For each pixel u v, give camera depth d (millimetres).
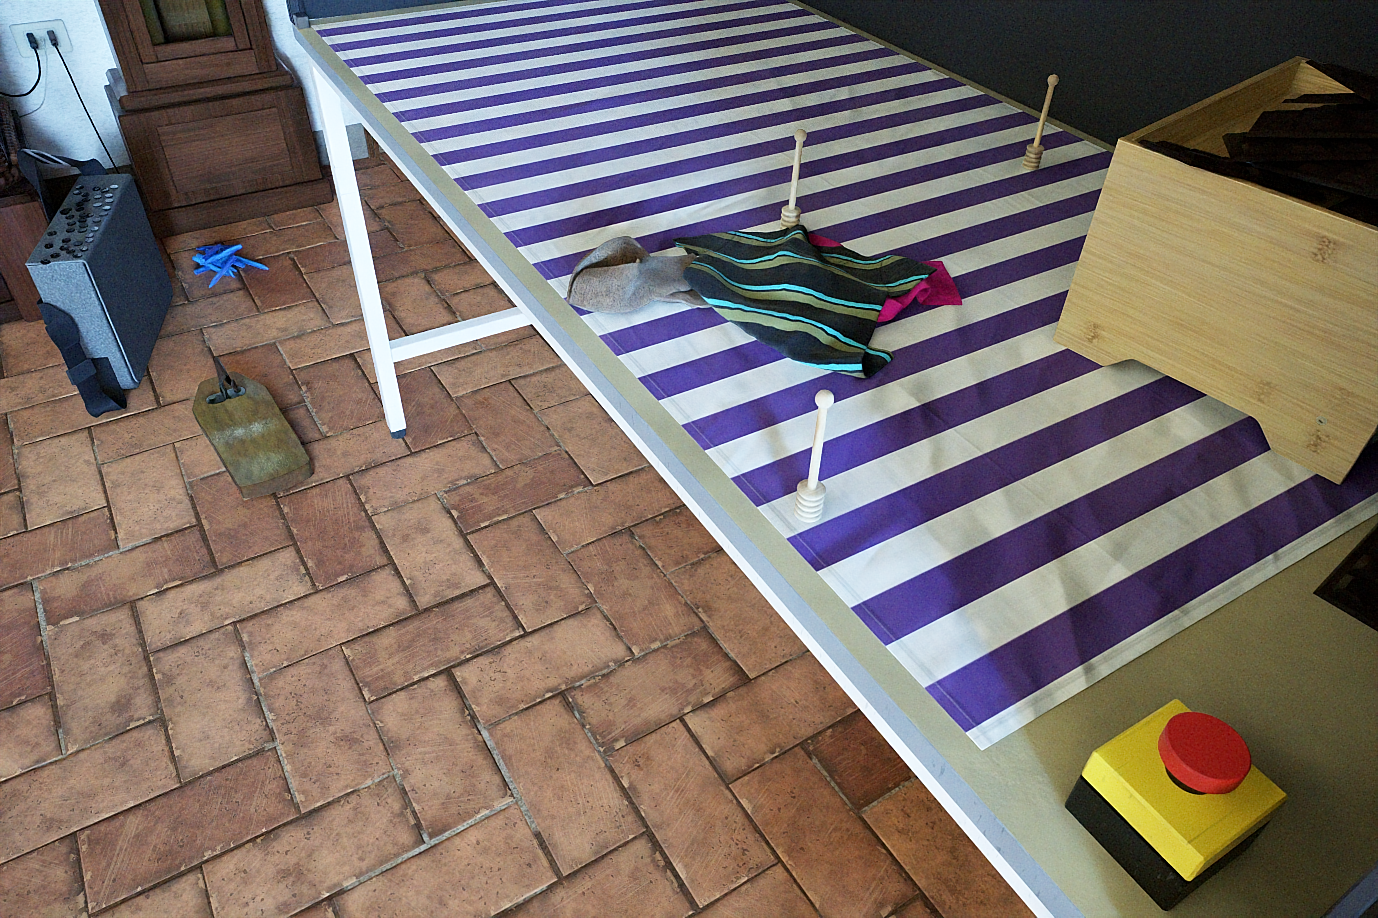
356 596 1685
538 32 1502
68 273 1896
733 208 1069
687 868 1337
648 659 1604
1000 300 940
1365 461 771
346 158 1624
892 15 1500
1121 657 613
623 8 1611
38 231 2182
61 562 1720
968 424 789
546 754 1463
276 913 1271
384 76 1336
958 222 1062
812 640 671
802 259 938
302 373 2171
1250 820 473
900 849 1368
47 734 1459
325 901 1285
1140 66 1175
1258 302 736
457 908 1284
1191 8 1100
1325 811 537
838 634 620
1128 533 699
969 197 1111
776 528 691
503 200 1064
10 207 2127
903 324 901
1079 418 801
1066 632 627
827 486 726
